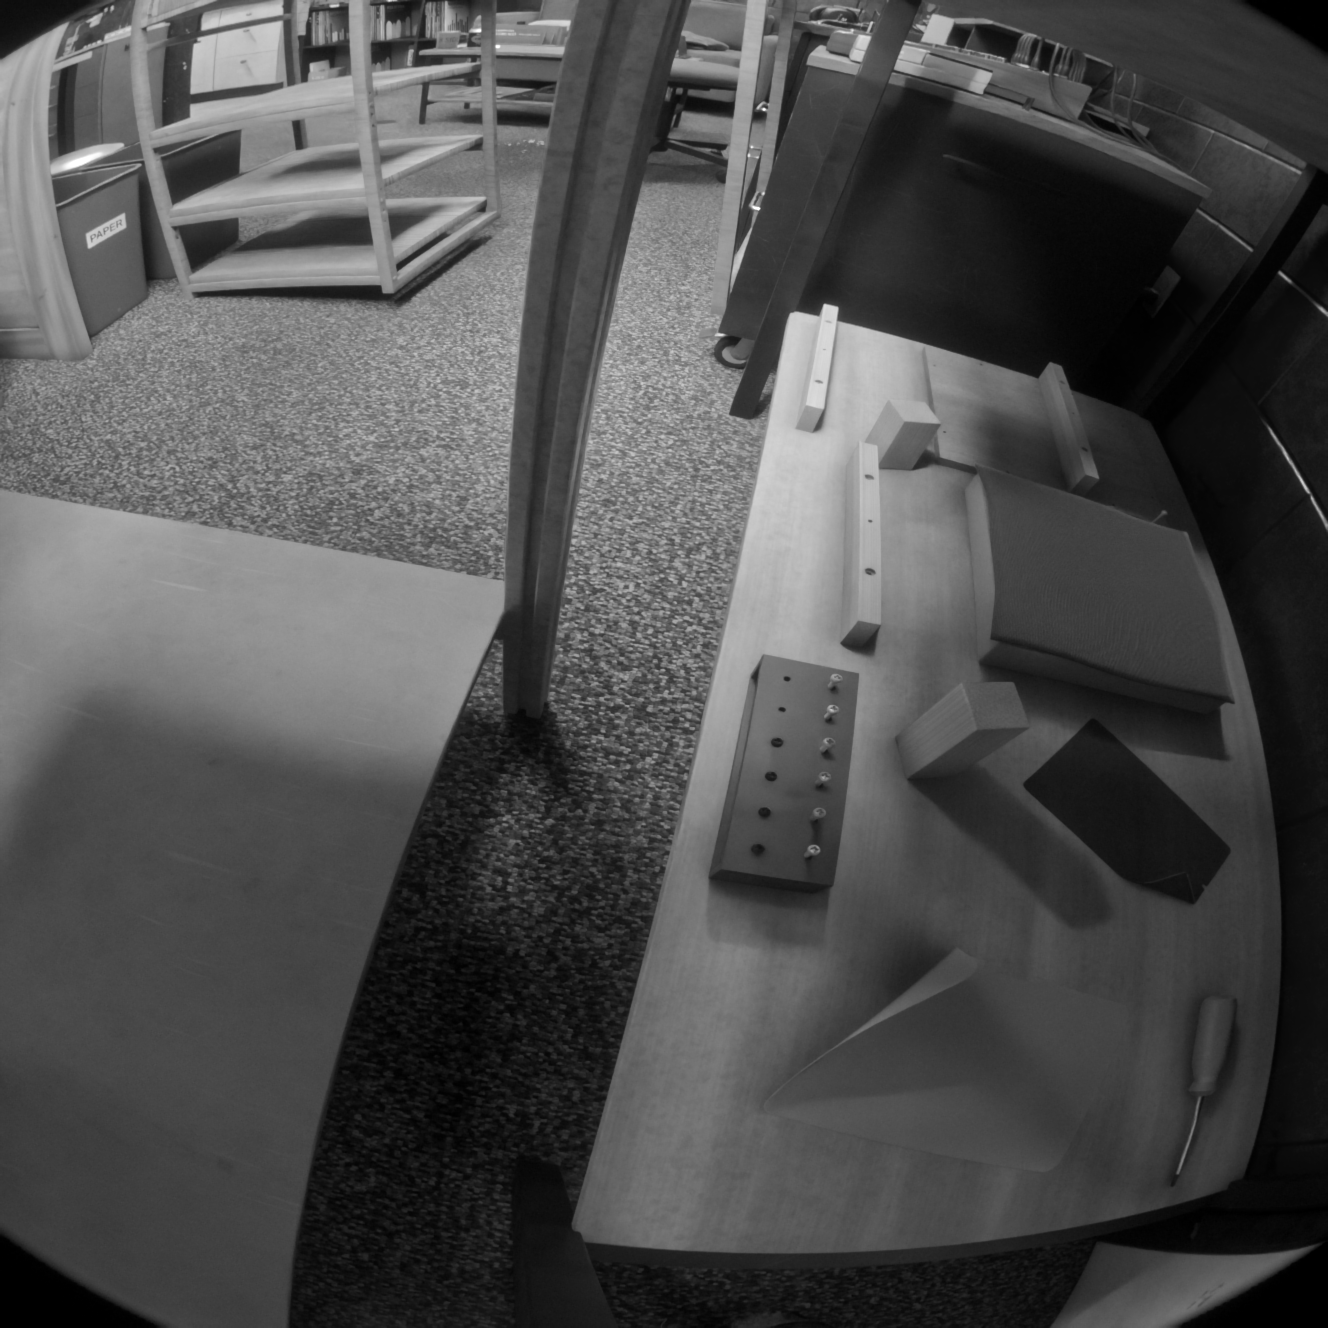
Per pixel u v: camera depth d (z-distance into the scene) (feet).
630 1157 1.203
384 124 7.148
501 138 6.853
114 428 3.180
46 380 3.357
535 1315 0.582
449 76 3.216
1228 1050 1.366
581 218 0.966
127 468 3.032
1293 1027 1.515
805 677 1.835
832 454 2.552
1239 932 1.680
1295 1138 1.171
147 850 1.442
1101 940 1.633
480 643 1.921
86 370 3.442
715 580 3.136
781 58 3.204
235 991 1.301
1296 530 2.284
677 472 3.495
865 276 3.248
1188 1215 1.257
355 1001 1.352
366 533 3.007
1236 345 2.711
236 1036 1.238
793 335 3.037
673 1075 1.334
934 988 1.361
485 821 2.389
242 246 4.104
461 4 8.000
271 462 3.173
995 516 2.303
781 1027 1.428
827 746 1.680
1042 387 3.082
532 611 2.002
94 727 1.584
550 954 2.159
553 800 2.472
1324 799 1.853
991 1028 1.466
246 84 8.638
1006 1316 1.336
